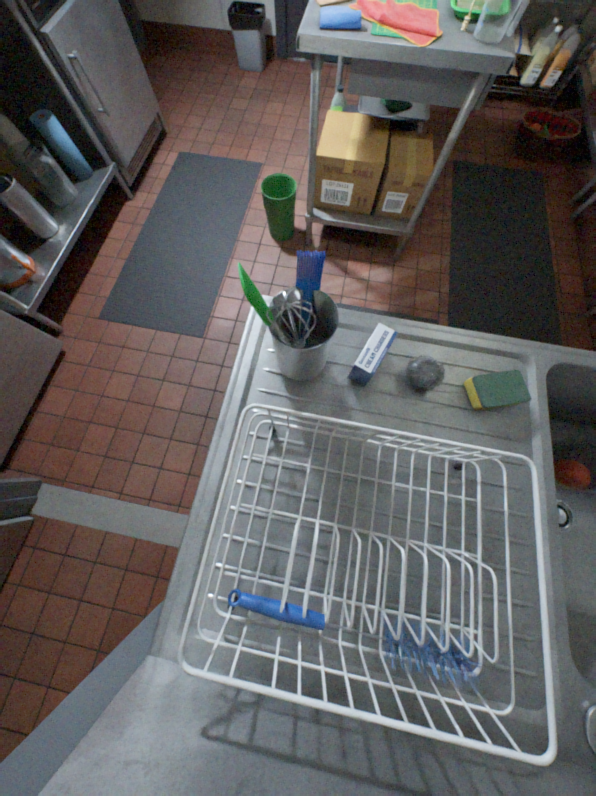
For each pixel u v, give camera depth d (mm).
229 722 303
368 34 856
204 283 1635
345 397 494
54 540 1212
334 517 433
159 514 1246
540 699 364
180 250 1714
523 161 1978
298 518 398
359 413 485
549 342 1519
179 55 2386
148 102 1778
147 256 1698
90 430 1364
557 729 350
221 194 1864
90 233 1760
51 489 1278
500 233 1763
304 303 401
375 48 858
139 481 1290
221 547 419
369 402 492
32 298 1347
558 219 1806
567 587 655
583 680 366
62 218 1509
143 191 1878
